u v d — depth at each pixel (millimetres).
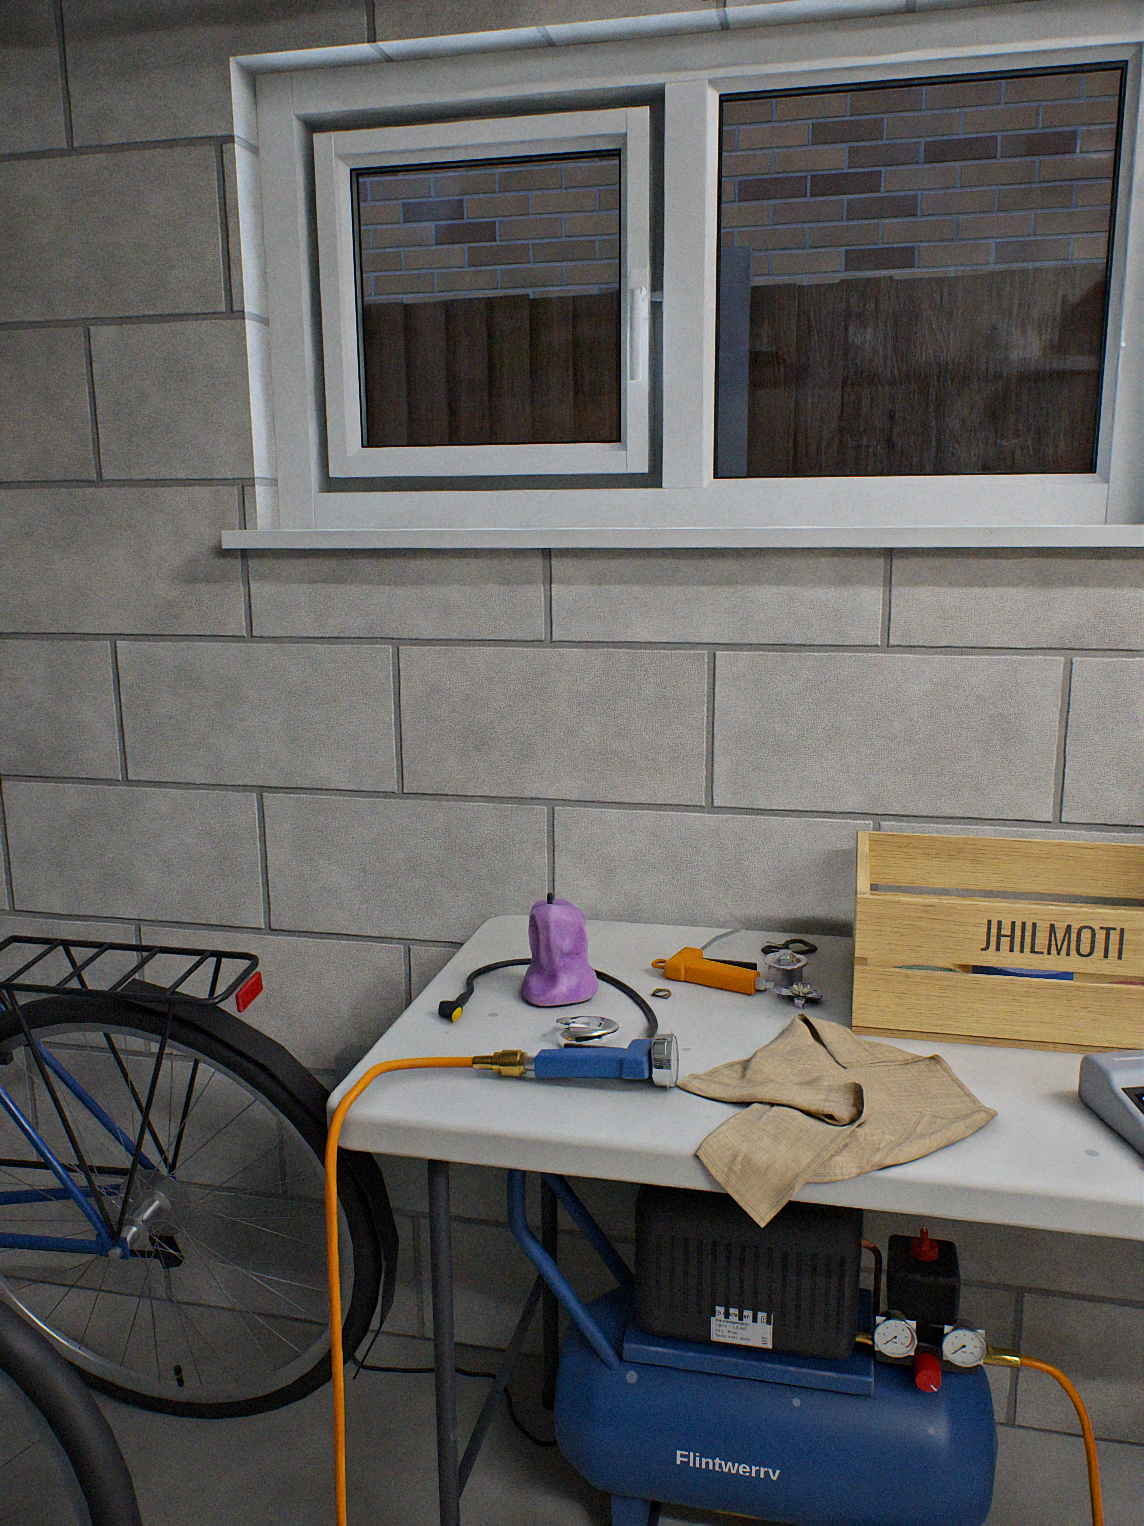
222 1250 2029
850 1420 1396
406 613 1731
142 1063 1989
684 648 1653
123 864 1920
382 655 1752
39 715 1899
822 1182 1088
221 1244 2027
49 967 1991
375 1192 1598
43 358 1777
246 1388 1767
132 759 1878
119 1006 1582
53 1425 1135
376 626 1745
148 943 1939
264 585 1771
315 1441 1763
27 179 1727
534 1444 1753
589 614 1672
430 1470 1708
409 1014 1415
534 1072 1266
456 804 1773
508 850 1770
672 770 1691
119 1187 1777
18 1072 2049
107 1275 2094
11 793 1940
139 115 1672
